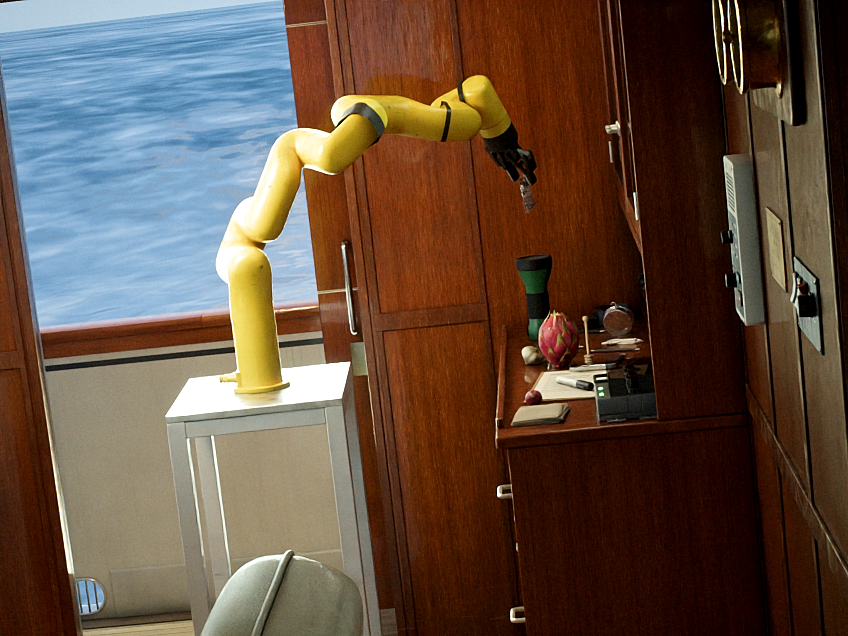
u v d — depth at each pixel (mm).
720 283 4072
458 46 5337
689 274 4073
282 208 4789
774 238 3299
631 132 4034
